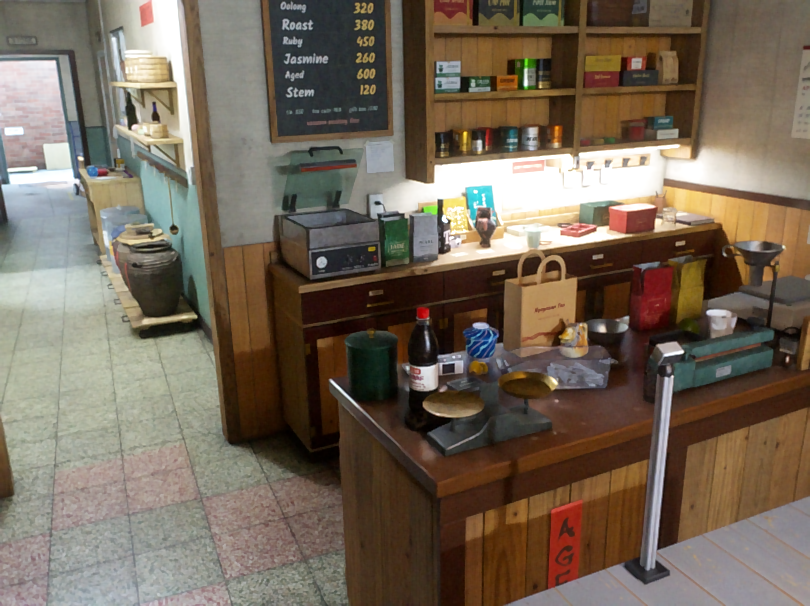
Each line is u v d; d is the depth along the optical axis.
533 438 1.814
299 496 3.225
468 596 1.821
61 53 9.257
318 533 2.964
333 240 3.177
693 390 2.061
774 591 1.352
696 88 4.171
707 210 4.291
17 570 2.781
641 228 4.031
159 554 2.856
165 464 3.513
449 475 1.657
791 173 3.794
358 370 2.020
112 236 6.038
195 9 3.090
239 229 3.433
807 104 3.654
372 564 2.152
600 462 1.878
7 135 14.261
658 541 2.089
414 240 3.453
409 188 3.777
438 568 1.738
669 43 4.279
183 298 5.690
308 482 3.333
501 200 4.052
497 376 2.182
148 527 3.027
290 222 3.295
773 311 2.476
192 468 3.472
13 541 2.955
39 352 4.975
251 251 3.475
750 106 3.947
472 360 2.299
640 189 4.489
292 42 3.306
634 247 3.967
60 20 9.170
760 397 2.081
